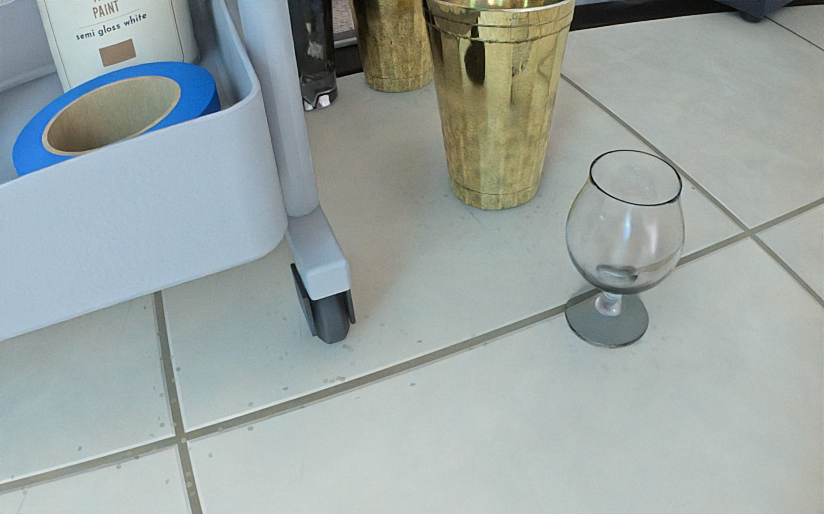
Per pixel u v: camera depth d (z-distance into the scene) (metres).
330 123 0.561
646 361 0.352
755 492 0.281
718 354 0.351
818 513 0.265
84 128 0.333
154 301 0.404
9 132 0.380
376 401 0.342
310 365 0.362
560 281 0.403
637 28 0.713
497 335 0.373
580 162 0.501
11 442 0.317
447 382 0.349
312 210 0.333
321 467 0.312
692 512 0.278
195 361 0.365
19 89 0.435
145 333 0.383
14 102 0.417
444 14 0.358
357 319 0.387
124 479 0.304
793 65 0.649
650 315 0.377
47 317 0.240
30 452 0.313
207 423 0.332
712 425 0.315
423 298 0.398
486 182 0.441
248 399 0.344
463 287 0.403
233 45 0.289
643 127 0.540
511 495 0.295
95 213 0.222
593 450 0.311
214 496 0.298
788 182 0.475
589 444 0.314
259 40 0.264
